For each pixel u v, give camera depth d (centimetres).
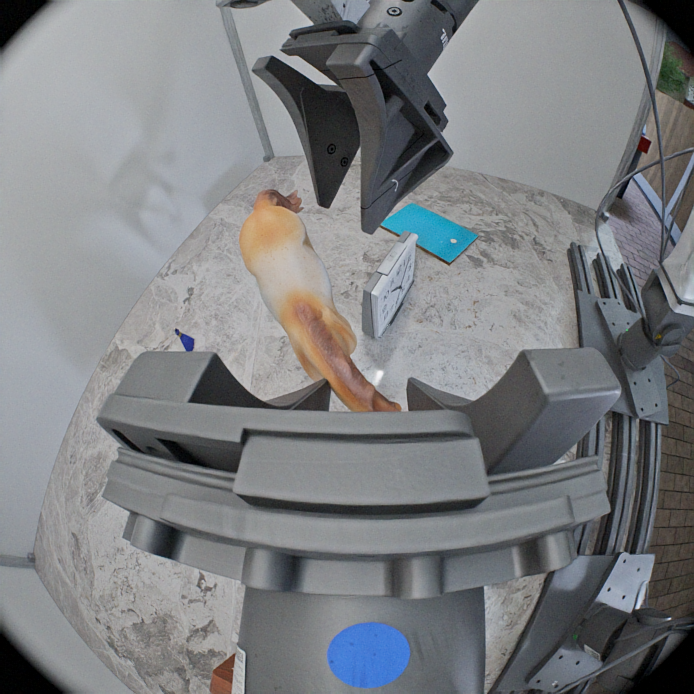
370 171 13.7
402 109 11.2
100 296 43.4
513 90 38.4
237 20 37.1
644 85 17.5
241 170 70.6
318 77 51.5
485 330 38.7
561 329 36.8
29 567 19.8
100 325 44.9
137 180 42.6
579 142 39.9
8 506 21.0
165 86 36.4
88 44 15.1
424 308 41.9
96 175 33.4
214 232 60.3
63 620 15.5
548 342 36.2
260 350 41.9
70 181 28.8
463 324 39.7
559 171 49.1
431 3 7.5
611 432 27.5
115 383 42.6
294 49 8.9
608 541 18.4
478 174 60.7
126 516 30.0
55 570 22.5
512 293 41.3
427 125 11.8
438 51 10.0
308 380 38.5
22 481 26.1
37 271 28.4
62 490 31.9
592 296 34.8
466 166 61.1
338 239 52.1
